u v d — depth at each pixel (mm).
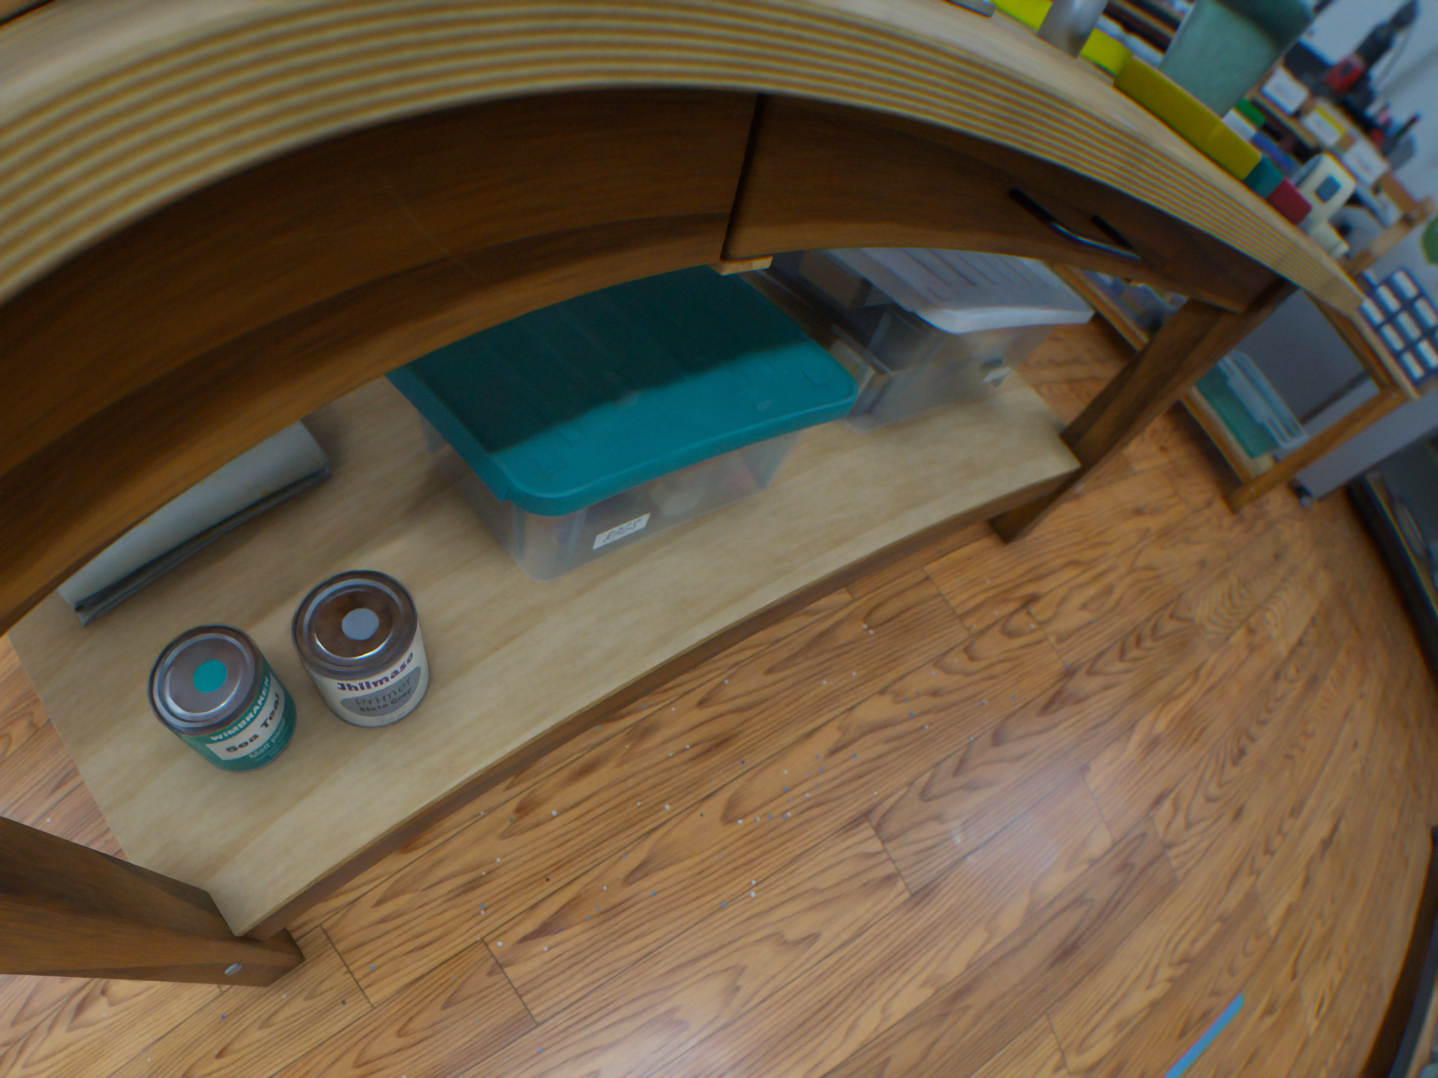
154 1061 931
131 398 129
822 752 793
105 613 641
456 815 859
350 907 884
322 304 125
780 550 554
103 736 651
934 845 782
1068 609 705
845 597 766
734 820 817
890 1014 809
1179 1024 735
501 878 859
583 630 588
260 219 90
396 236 109
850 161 74
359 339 143
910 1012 805
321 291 120
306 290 118
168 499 171
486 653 601
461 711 608
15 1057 960
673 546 569
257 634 625
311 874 637
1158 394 247
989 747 756
